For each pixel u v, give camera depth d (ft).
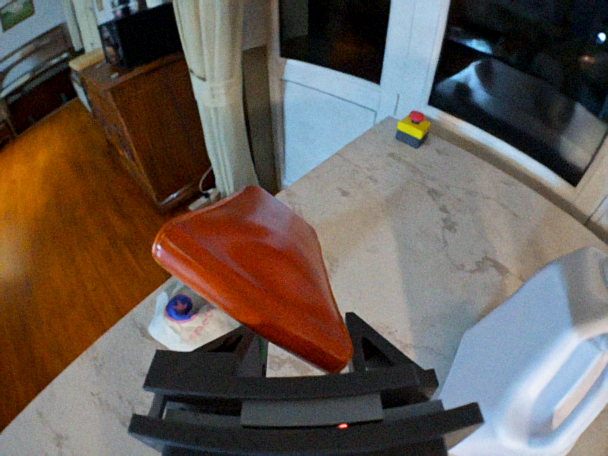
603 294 0.418
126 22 2.849
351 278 1.410
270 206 0.561
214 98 3.452
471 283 1.368
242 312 0.305
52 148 8.115
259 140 4.895
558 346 0.445
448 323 1.229
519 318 0.673
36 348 3.434
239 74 3.341
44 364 3.277
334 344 0.334
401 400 0.243
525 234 1.588
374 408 0.215
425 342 1.175
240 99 3.721
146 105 3.941
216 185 5.710
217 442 0.189
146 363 1.087
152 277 4.671
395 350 0.342
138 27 3.048
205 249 0.305
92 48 7.652
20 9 5.922
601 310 0.366
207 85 3.266
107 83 3.152
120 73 3.406
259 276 0.340
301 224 0.602
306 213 1.697
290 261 0.379
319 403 0.226
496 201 1.793
